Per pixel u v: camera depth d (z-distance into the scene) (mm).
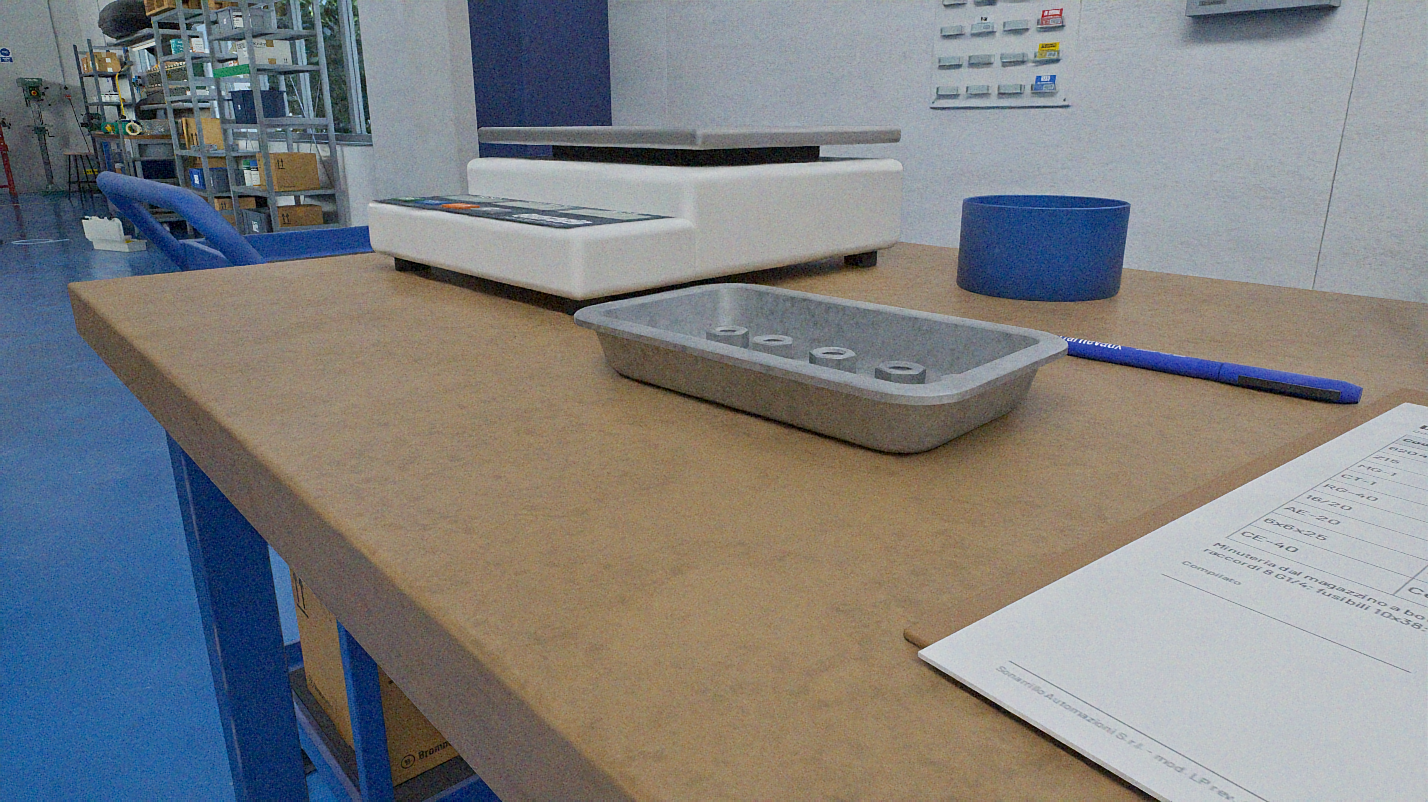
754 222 610
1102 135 2409
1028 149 2574
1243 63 2128
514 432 344
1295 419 355
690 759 167
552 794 186
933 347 398
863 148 3011
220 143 8377
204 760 1477
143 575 2080
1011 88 2552
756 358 332
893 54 2851
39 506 2456
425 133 4610
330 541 274
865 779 162
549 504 279
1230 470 304
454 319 539
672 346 361
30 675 1706
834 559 243
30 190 13453
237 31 6067
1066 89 2445
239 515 711
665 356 380
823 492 287
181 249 1207
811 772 164
